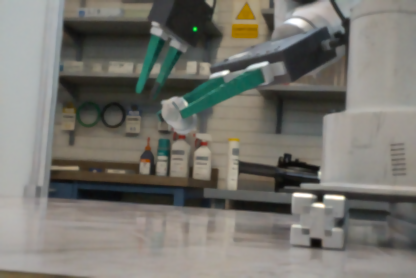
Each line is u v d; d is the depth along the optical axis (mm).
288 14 826
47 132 1488
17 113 1411
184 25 1079
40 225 540
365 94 606
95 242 410
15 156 1411
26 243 379
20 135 1427
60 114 3437
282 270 322
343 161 590
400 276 336
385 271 355
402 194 550
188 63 3088
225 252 398
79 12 3247
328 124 617
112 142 3352
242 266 327
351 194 545
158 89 1116
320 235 481
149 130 3312
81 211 858
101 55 3418
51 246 369
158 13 1031
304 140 3123
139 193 3224
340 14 676
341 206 480
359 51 618
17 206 901
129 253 355
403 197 536
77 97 3418
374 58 604
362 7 621
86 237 445
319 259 395
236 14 3268
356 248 512
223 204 2623
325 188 591
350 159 584
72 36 3354
